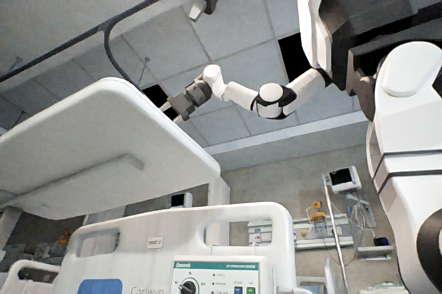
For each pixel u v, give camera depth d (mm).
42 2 1753
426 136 393
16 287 1632
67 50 2067
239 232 3054
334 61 632
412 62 441
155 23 2004
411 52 454
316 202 2669
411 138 398
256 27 2003
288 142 3024
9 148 616
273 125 3001
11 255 4668
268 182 3256
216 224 2831
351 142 2979
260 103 871
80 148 604
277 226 707
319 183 2964
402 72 437
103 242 3543
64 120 517
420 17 541
